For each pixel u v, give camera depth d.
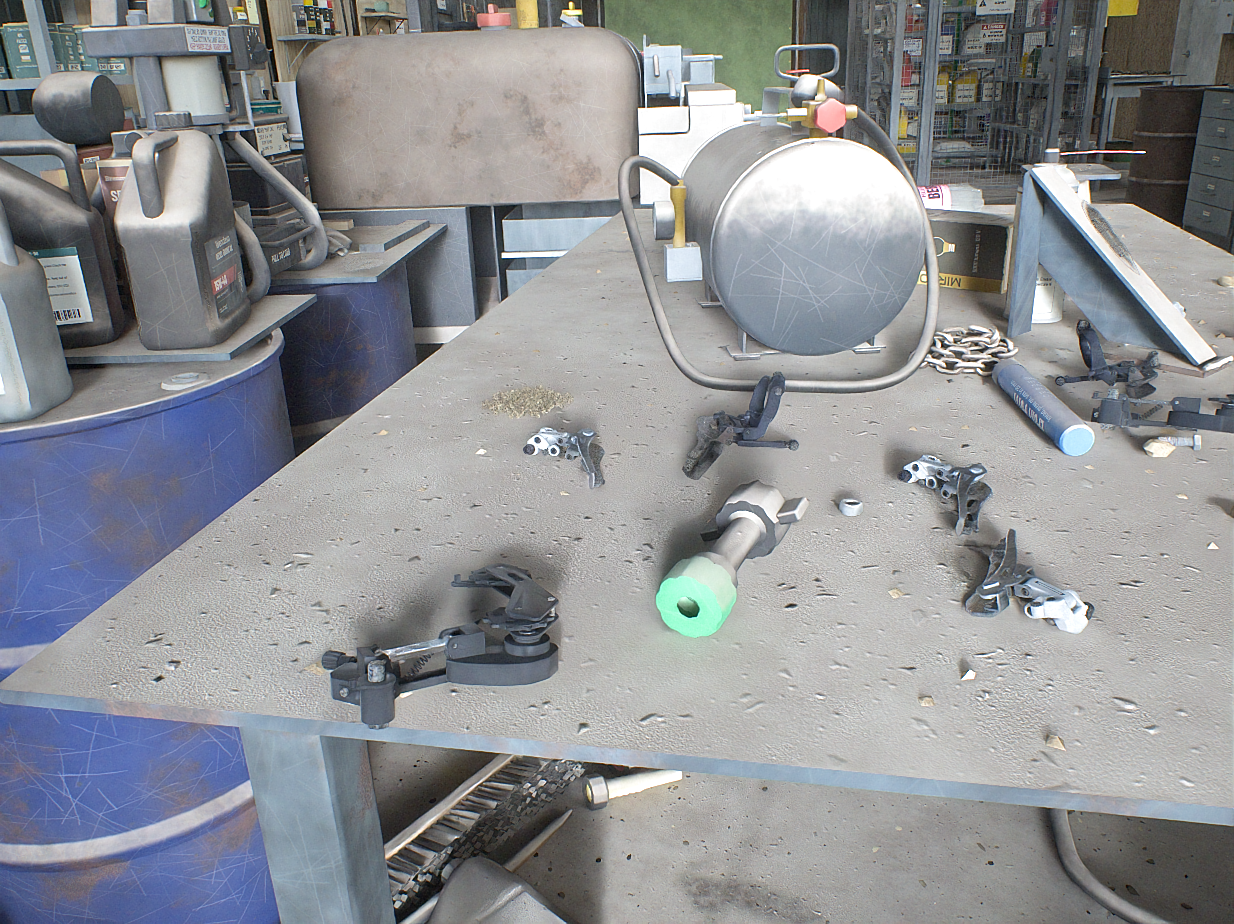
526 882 1.435
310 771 0.661
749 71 9.039
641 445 0.858
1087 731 0.480
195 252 1.248
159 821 1.278
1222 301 1.245
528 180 2.214
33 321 1.124
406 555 0.681
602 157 2.193
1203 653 0.537
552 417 0.934
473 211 2.808
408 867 1.516
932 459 0.752
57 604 1.139
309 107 2.187
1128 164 8.366
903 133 8.736
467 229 2.264
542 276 1.550
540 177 2.211
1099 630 0.562
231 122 1.652
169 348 1.284
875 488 0.755
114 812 1.249
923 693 0.514
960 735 0.481
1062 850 1.551
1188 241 1.617
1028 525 0.688
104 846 1.255
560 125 2.168
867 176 0.964
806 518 0.711
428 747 1.881
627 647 0.564
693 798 1.725
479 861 1.470
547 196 2.225
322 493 0.787
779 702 0.511
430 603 0.619
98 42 1.413
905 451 0.822
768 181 0.965
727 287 1.004
